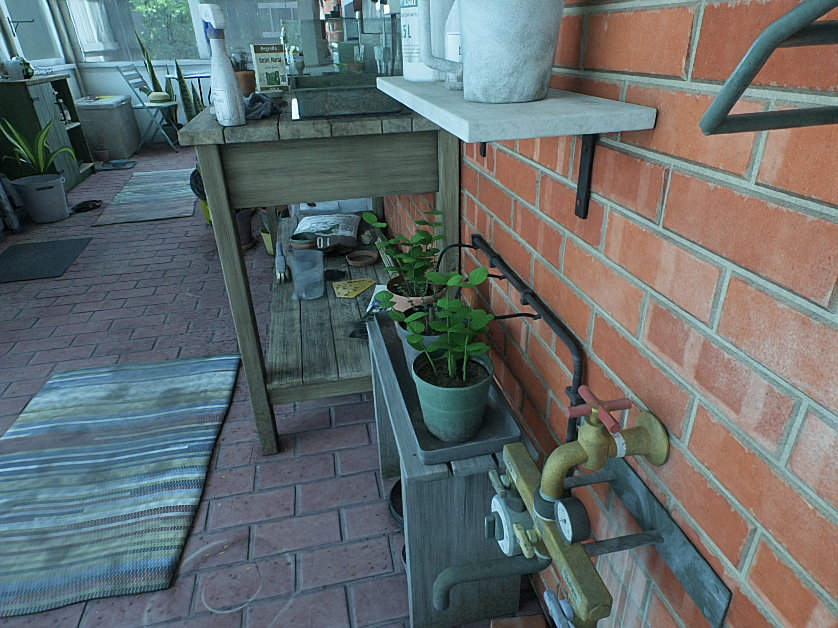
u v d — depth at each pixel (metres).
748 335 0.472
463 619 1.081
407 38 0.916
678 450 0.591
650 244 0.593
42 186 3.488
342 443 1.576
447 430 0.882
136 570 1.216
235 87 1.129
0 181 3.580
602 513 0.785
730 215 0.475
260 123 1.189
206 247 3.097
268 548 1.263
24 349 2.126
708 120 0.290
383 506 1.363
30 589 1.187
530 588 1.154
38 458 1.559
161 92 5.599
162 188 4.331
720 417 0.524
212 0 7.790
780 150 0.419
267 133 1.144
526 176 0.905
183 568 1.226
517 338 1.045
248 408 1.741
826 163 0.384
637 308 0.633
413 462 0.867
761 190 0.445
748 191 0.456
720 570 0.549
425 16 0.620
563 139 0.761
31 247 3.162
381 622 1.100
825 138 0.383
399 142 1.252
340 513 1.350
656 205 0.574
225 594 1.165
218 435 1.627
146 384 1.871
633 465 0.685
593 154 0.686
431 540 0.961
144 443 1.599
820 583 0.435
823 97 0.385
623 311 0.663
